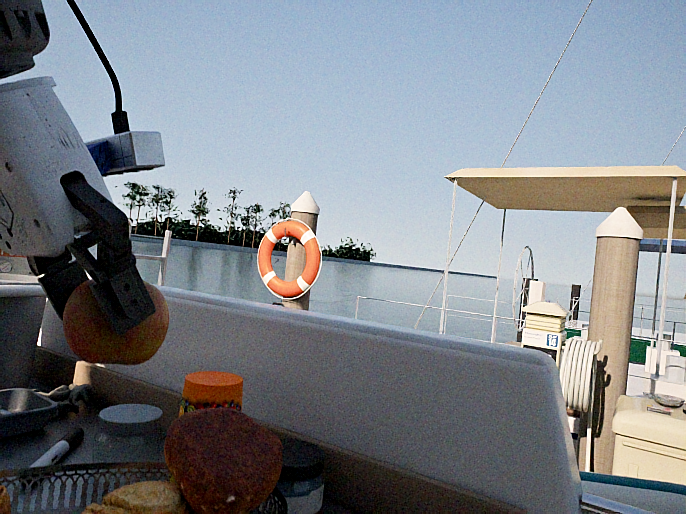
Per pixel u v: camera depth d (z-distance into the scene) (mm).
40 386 861
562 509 456
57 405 721
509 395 486
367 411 566
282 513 412
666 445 2088
